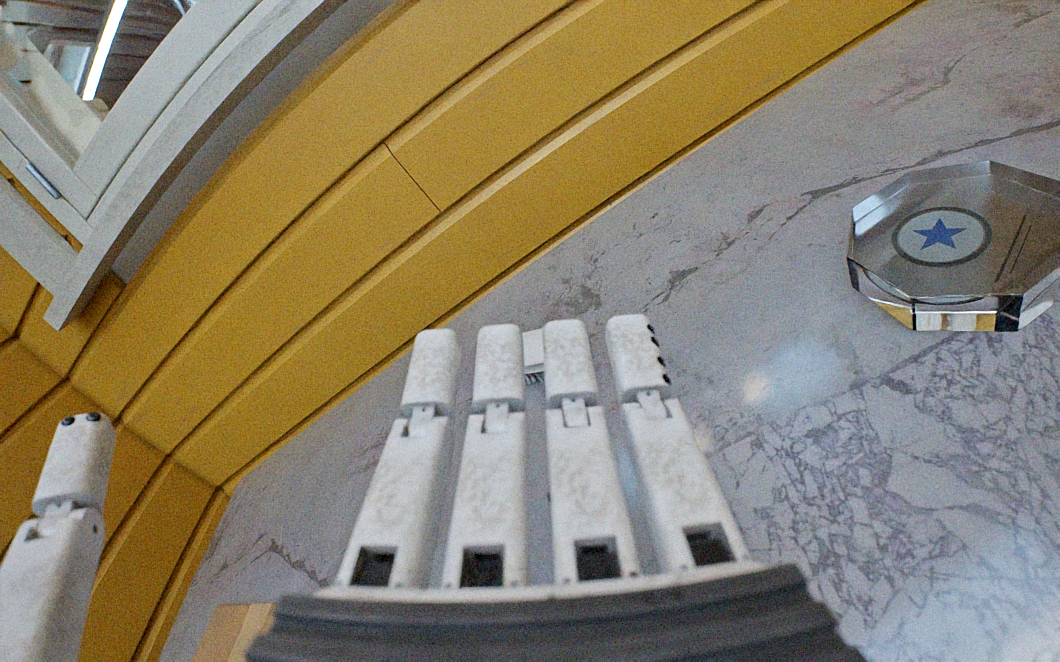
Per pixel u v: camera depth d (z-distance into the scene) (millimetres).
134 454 641
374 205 552
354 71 463
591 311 367
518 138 540
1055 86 201
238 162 490
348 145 507
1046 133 186
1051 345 126
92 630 414
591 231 493
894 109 307
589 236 485
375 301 622
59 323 485
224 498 767
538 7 461
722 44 511
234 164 492
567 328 123
